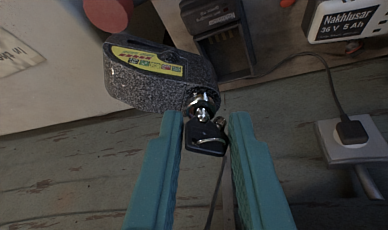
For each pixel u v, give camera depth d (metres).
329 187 0.420
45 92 0.558
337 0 0.357
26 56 0.462
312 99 0.529
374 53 0.504
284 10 0.424
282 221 0.073
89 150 0.716
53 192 0.659
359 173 0.390
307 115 0.516
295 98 0.546
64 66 0.482
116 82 0.137
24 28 0.411
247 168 0.091
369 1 0.348
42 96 0.572
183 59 0.152
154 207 0.077
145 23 0.624
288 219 0.074
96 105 0.596
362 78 0.512
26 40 0.432
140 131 0.677
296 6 0.418
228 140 0.131
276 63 0.531
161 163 0.092
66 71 0.494
